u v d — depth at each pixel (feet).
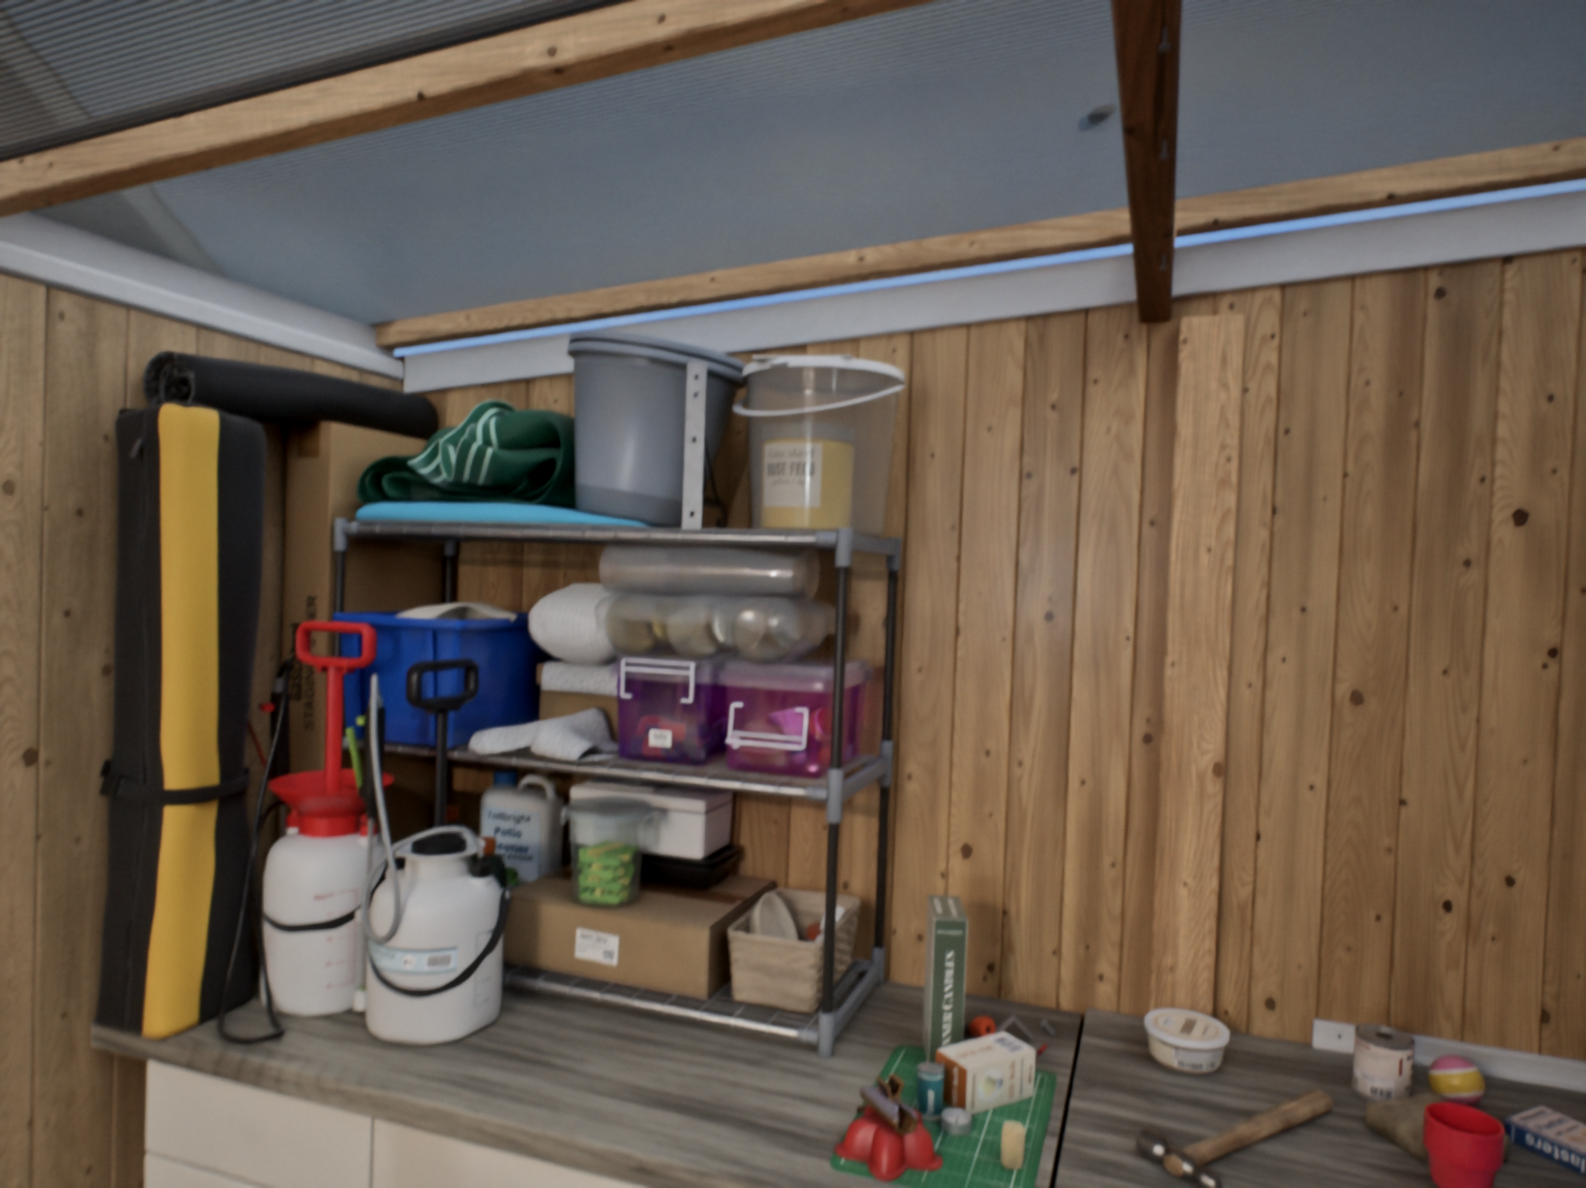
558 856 6.544
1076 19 3.646
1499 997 5.082
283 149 4.062
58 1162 5.108
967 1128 4.411
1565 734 4.978
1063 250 5.614
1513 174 4.854
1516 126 4.650
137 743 5.109
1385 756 5.233
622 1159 4.221
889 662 5.975
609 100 4.100
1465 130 4.672
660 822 6.021
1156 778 5.598
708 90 4.050
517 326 6.701
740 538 5.203
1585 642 4.947
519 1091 4.659
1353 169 5.067
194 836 5.143
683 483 5.694
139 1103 5.509
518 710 6.289
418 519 5.894
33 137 4.226
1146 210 3.884
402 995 5.032
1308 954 5.361
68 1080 5.138
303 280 6.129
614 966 5.594
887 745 5.976
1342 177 5.091
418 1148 4.645
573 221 5.360
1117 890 5.672
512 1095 4.621
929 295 5.936
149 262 5.471
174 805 5.051
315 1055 4.928
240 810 5.409
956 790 5.960
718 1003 5.687
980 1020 5.305
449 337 6.904
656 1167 4.170
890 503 6.071
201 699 5.134
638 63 3.521
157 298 5.388
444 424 7.112
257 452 5.401
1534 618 5.015
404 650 5.763
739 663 6.401
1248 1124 4.372
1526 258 5.009
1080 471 5.757
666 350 5.441
